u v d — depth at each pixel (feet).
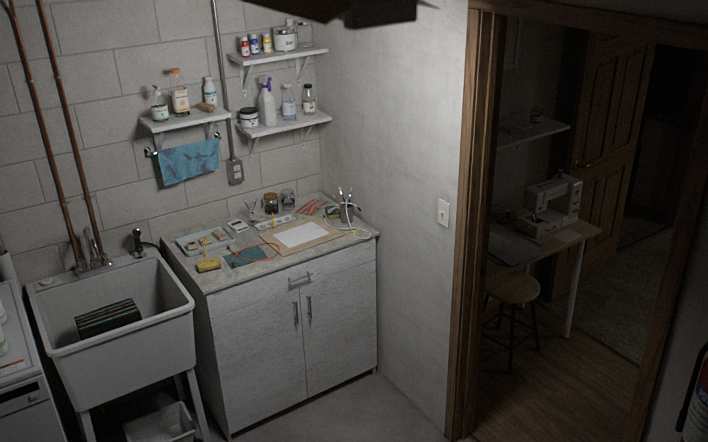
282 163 10.823
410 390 10.716
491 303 12.899
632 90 12.465
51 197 8.890
